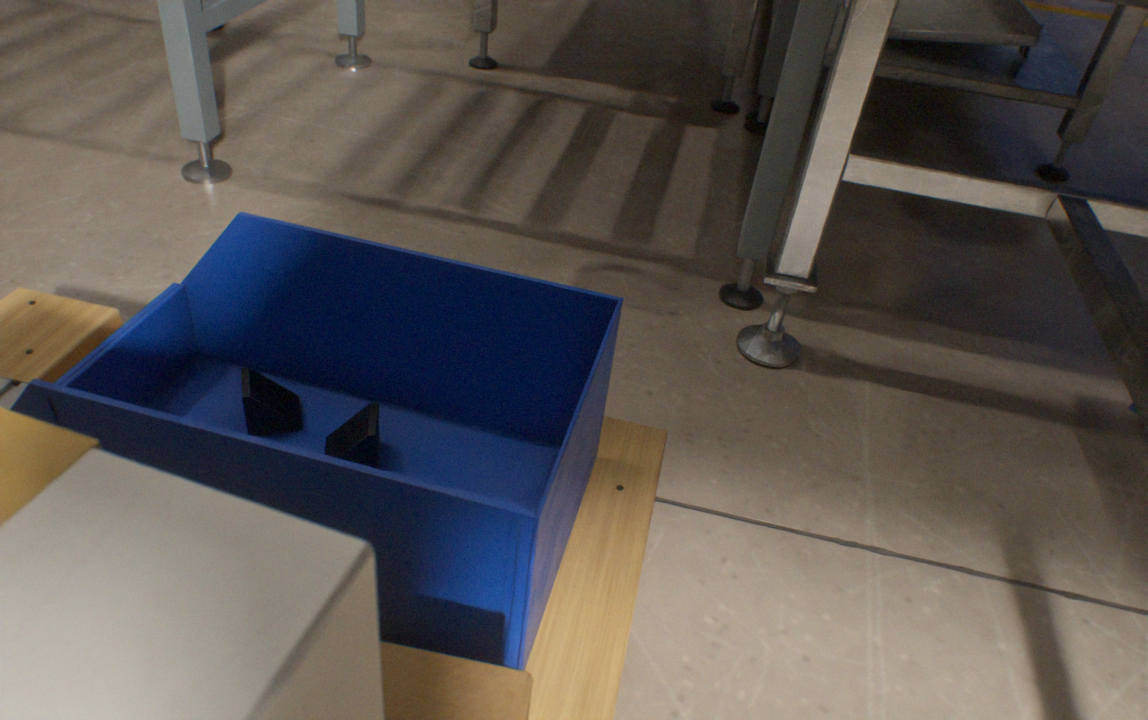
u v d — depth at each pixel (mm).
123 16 1775
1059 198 873
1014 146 1719
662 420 952
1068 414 1039
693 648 726
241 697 207
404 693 372
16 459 257
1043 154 1701
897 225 1389
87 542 237
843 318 1154
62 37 1650
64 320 753
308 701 231
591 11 2146
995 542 859
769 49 1544
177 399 684
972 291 1247
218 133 1254
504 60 1803
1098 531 887
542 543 470
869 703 703
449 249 1187
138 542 239
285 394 678
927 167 898
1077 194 883
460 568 473
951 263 1307
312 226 1198
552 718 509
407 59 1749
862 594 790
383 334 666
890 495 896
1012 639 768
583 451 573
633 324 1092
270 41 1749
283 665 215
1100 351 1157
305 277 652
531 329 628
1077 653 764
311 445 659
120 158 1294
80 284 1036
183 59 1160
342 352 687
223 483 481
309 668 225
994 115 1851
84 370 595
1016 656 754
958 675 733
